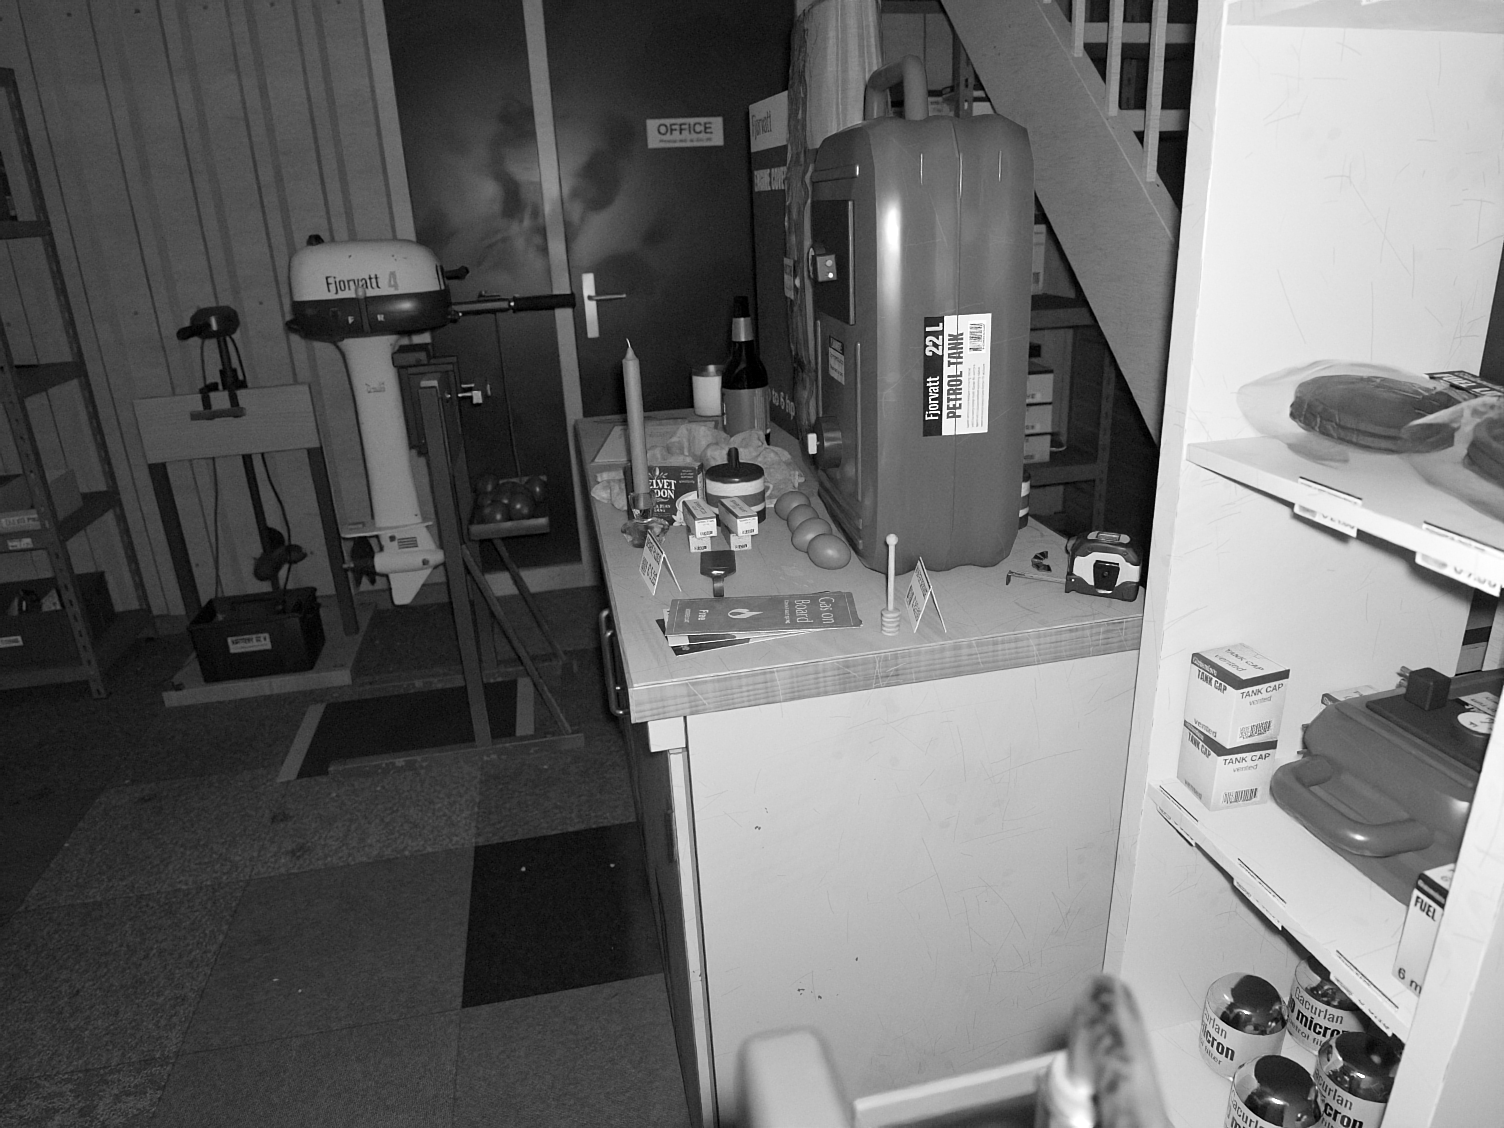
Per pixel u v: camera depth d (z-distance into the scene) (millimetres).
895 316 1023
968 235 1005
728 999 1116
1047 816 1124
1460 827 742
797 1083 285
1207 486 906
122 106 2890
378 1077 1611
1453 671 1056
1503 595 1066
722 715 989
